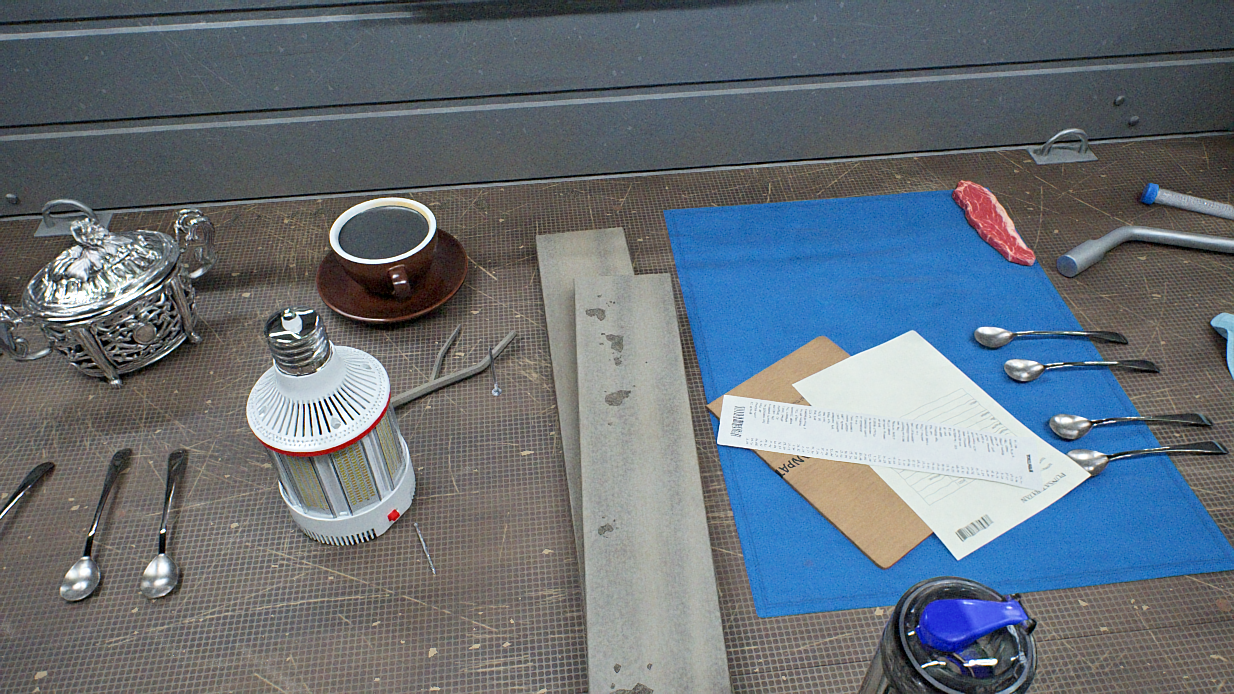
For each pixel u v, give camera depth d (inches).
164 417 32.62
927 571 28.15
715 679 24.07
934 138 43.22
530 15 36.73
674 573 26.24
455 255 37.67
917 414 32.21
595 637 24.90
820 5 37.81
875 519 29.25
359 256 34.63
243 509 29.90
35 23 34.90
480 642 26.66
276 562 28.53
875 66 40.13
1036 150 43.67
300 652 26.48
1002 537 28.94
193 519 29.65
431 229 35.29
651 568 26.36
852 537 28.81
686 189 41.81
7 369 34.28
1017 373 33.69
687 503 27.90
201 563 28.52
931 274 37.60
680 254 38.62
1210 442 31.23
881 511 29.45
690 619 25.25
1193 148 43.89
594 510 27.74
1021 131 43.49
